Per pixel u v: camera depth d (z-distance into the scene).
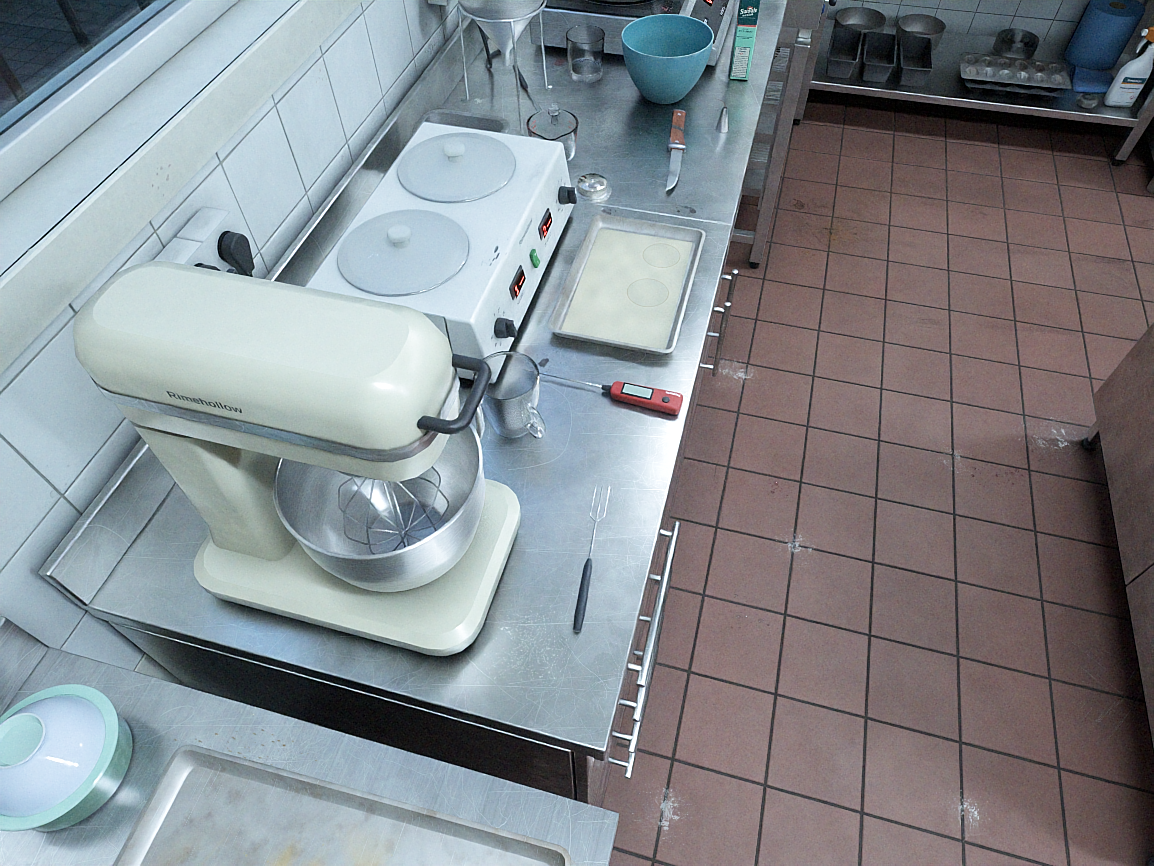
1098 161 2.971
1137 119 2.800
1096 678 1.759
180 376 0.638
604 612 0.912
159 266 0.695
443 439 0.696
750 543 1.982
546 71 1.680
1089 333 2.420
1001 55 3.095
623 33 1.534
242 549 0.906
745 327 2.456
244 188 1.092
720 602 1.883
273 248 1.183
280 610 0.881
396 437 0.631
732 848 1.559
